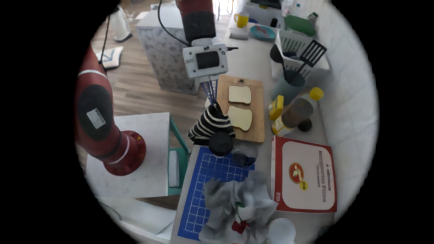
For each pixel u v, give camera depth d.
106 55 1.810
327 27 0.671
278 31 0.720
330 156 0.517
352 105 0.472
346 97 0.509
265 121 0.606
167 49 1.201
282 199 0.426
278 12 1.270
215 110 0.404
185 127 1.522
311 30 0.737
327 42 0.670
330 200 0.430
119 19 1.915
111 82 1.731
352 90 0.480
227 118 0.550
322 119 0.646
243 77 0.729
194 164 0.486
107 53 1.835
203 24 0.294
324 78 0.673
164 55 1.262
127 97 1.638
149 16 1.097
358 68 0.452
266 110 0.637
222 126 0.464
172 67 1.390
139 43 2.201
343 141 0.490
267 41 0.938
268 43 0.926
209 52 0.324
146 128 0.627
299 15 1.066
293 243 0.347
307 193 0.440
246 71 0.755
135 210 0.684
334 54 0.608
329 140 0.571
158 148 0.588
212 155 0.506
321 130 0.613
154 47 1.187
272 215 0.425
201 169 0.478
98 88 0.300
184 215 0.401
